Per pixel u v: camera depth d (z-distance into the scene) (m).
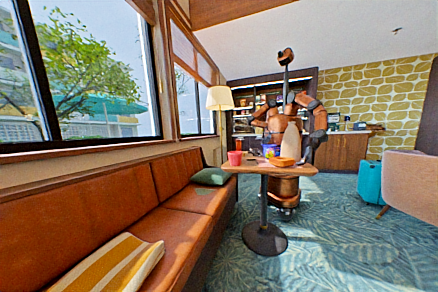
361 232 1.224
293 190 1.415
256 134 3.090
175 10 1.372
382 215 1.445
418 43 2.129
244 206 1.724
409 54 2.450
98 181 0.640
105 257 0.514
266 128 1.408
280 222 1.398
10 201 0.424
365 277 0.857
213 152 2.497
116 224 0.684
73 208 0.546
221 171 1.414
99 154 0.763
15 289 0.407
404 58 2.550
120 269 0.484
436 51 2.384
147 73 1.257
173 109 1.381
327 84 2.965
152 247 0.546
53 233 0.492
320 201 1.771
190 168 1.391
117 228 0.689
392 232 1.210
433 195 0.942
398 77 2.619
